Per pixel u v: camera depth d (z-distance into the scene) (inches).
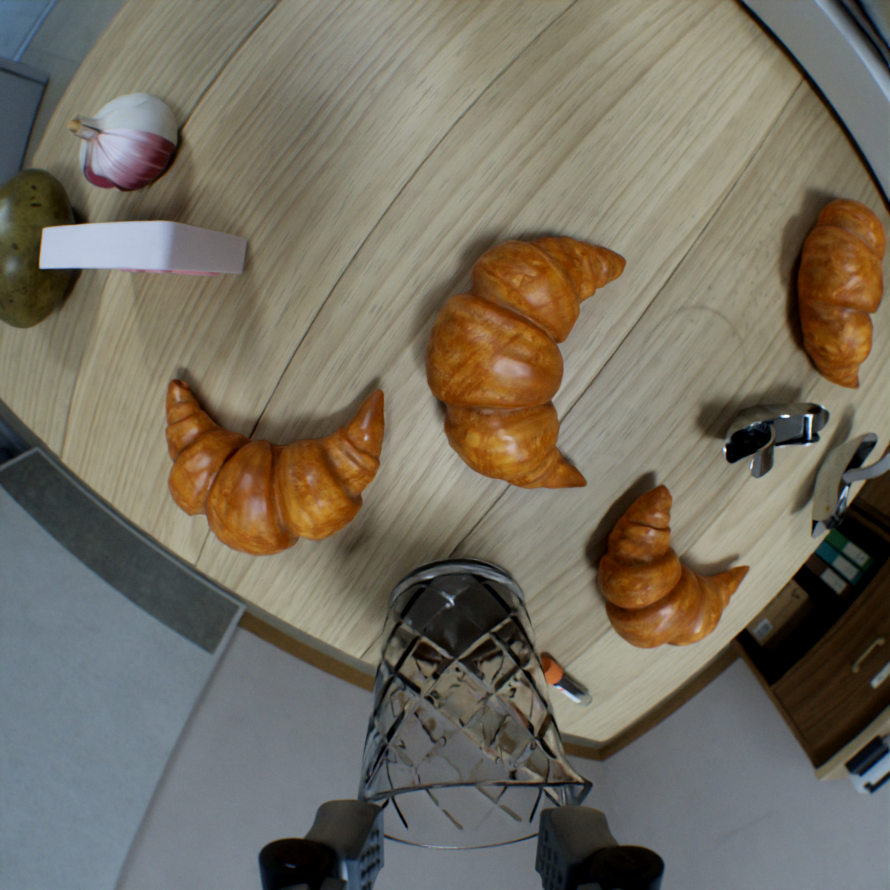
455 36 5.89
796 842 26.98
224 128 6.29
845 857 19.26
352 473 7.78
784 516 10.16
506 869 37.05
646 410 8.85
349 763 42.11
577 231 7.50
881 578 31.56
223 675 41.88
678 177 7.05
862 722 24.17
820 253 6.39
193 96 5.88
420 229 7.41
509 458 7.11
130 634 35.36
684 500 9.72
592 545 10.02
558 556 10.08
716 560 10.51
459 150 6.87
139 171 5.40
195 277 7.41
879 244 5.69
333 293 7.76
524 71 6.24
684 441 9.15
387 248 7.51
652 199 7.24
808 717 30.49
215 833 24.60
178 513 9.32
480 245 7.57
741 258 7.66
